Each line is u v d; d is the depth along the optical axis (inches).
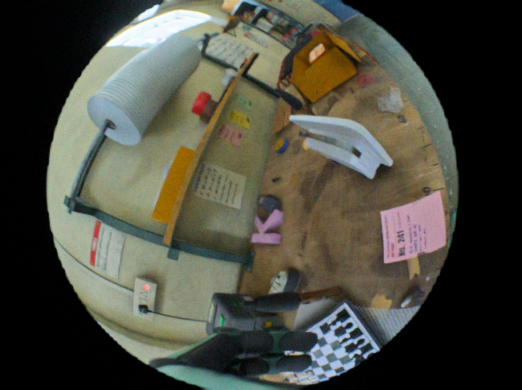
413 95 23.15
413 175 7.42
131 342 8.21
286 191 22.47
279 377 7.11
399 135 9.08
